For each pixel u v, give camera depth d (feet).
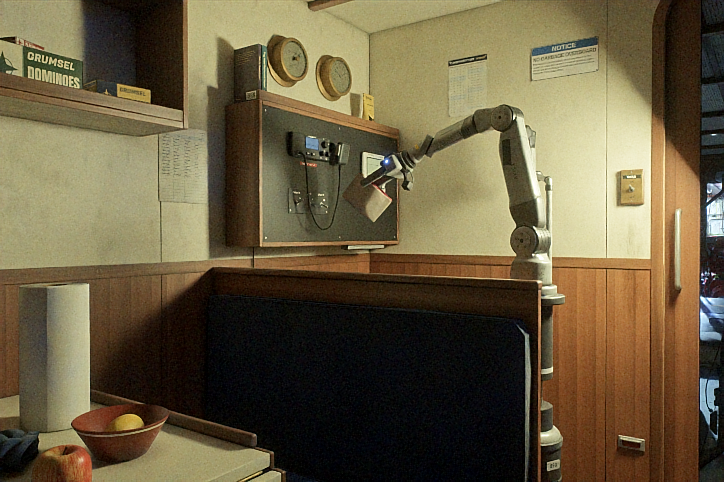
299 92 6.880
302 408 5.010
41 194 4.450
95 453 3.004
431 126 7.535
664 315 6.130
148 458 3.077
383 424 4.535
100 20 4.834
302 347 4.993
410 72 7.707
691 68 5.966
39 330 3.468
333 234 6.653
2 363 4.230
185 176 5.535
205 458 3.076
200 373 5.704
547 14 6.665
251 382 5.353
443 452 4.227
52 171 4.517
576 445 6.525
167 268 5.373
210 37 5.783
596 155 6.374
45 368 3.473
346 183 6.852
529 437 3.953
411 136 7.707
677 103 6.042
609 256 6.307
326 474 4.853
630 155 6.177
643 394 6.127
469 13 7.217
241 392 5.432
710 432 10.586
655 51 6.019
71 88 3.971
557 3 6.600
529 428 3.948
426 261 7.585
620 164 6.235
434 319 4.252
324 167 6.512
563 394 6.602
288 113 6.021
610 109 6.287
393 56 7.856
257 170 5.678
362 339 4.625
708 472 8.801
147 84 4.999
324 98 7.266
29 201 4.378
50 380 3.480
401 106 7.791
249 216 5.747
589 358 6.436
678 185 6.044
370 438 4.610
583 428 6.480
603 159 6.333
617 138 6.249
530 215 4.839
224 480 2.885
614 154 6.268
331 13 7.349
